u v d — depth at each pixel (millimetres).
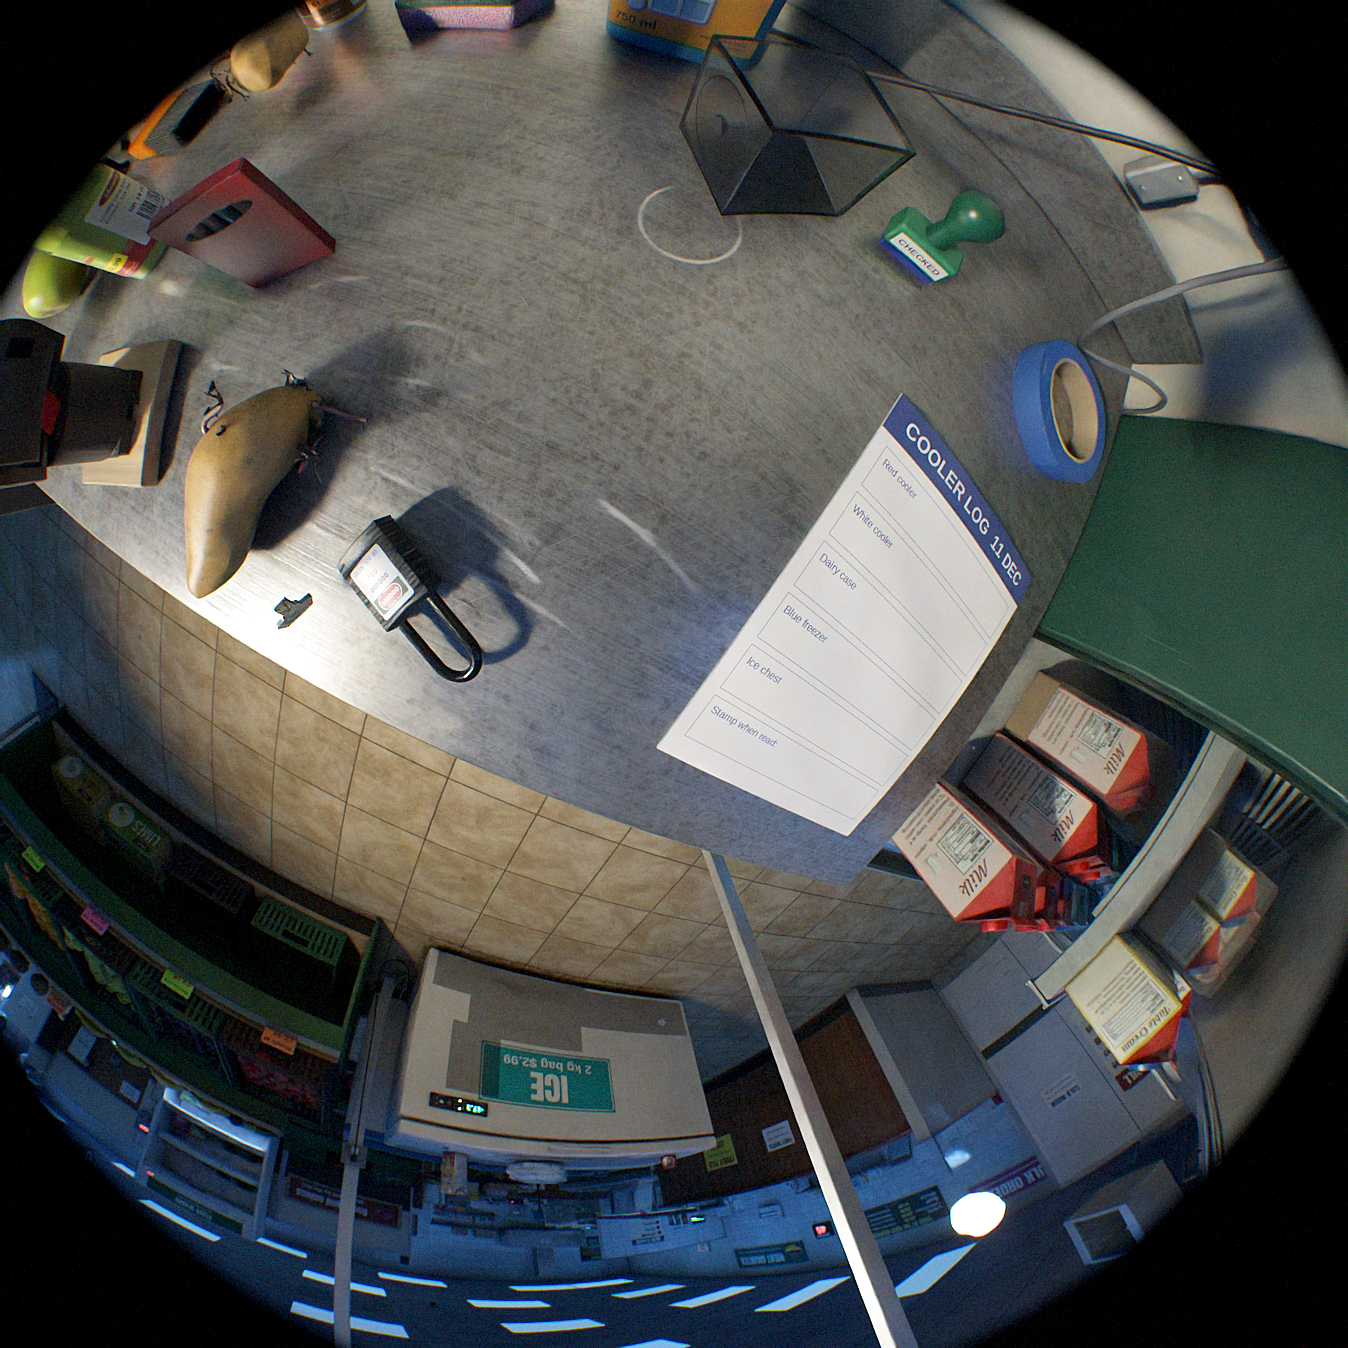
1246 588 120
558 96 99
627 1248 2629
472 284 149
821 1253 2014
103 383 71
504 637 220
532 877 1431
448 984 1352
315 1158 1352
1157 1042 91
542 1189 3856
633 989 1840
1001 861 316
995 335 186
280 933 1088
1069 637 287
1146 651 208
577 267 154
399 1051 1260
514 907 1483
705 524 215
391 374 159
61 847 476
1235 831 396
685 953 1759
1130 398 245
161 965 593
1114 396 209
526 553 206
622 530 210
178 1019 526
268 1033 712
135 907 862
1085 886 489
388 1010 1437
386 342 152
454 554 200
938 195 140
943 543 236
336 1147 1510
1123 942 169
